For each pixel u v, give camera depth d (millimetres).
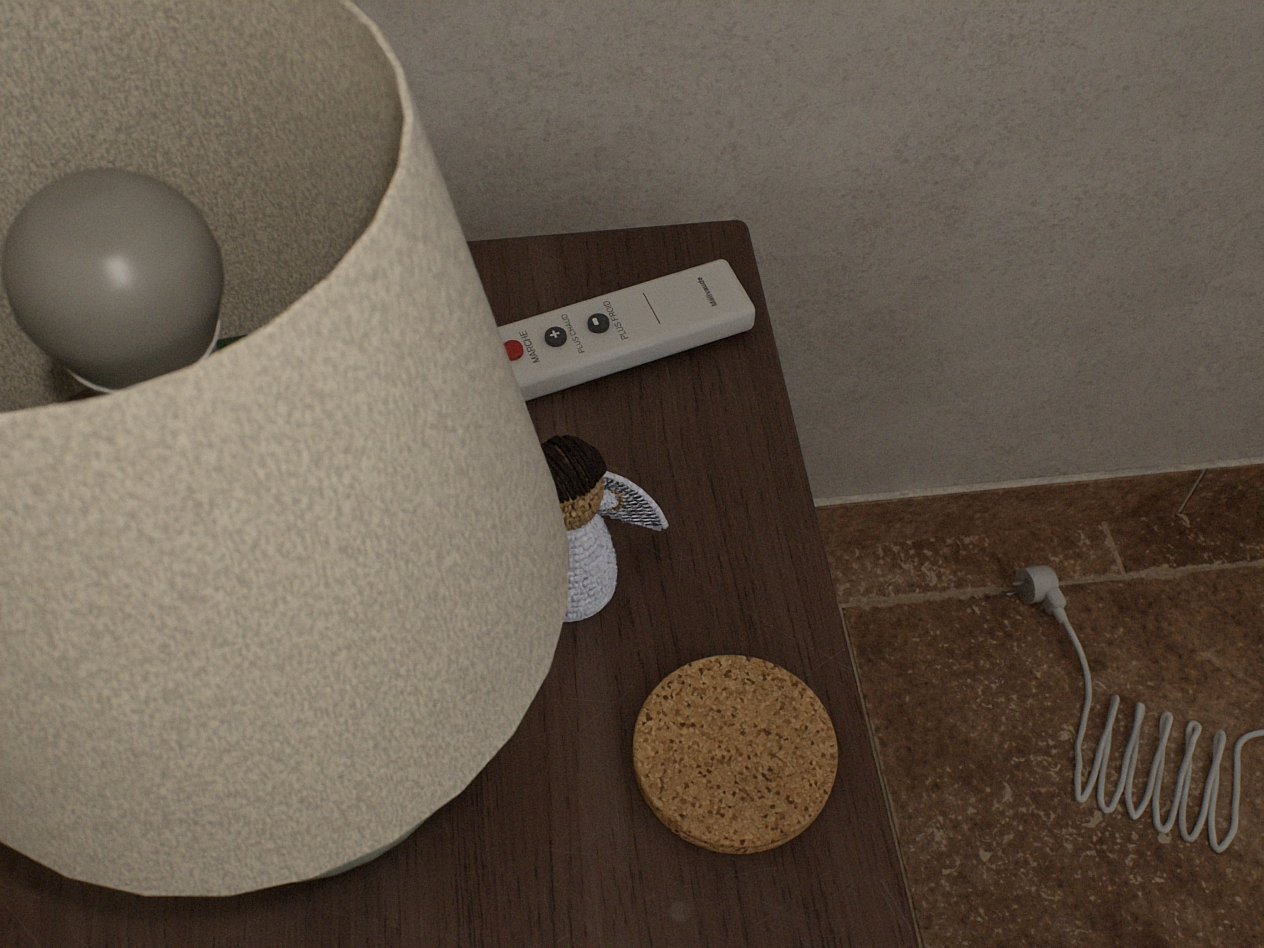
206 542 339
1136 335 1208
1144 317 1188
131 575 338
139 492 320
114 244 361
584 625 715
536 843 647
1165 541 1433
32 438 302
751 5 877
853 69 929
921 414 1268
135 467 314
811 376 1201
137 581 340
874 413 1258
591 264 865
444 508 398
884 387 1227
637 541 745
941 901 1212
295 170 489
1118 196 1061
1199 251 1125
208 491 329
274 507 343
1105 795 1270
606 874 639
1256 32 943
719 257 869
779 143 975
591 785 664
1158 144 1020
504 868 640
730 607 722
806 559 739
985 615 1380
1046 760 1290
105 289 361
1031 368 1229
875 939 622
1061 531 1439
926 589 1398
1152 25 928
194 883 446
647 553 741
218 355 308
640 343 799
